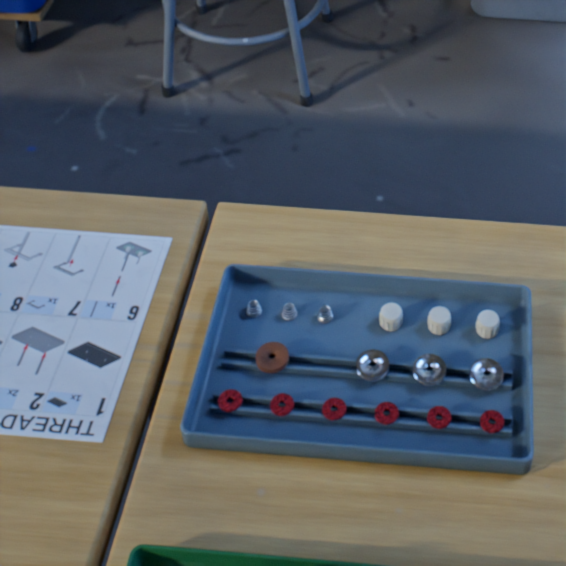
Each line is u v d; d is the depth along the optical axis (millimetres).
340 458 756
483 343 840
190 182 2208
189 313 861
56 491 738
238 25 2646
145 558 697
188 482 745
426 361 812
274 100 2421
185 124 2350
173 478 747
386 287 877
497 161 2277
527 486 748
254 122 2360
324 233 933
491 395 803
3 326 847
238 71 2502
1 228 929
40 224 934
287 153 2283
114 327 848
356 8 2714
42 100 2405
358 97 2436
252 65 2521
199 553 687
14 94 2419
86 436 771
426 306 868
